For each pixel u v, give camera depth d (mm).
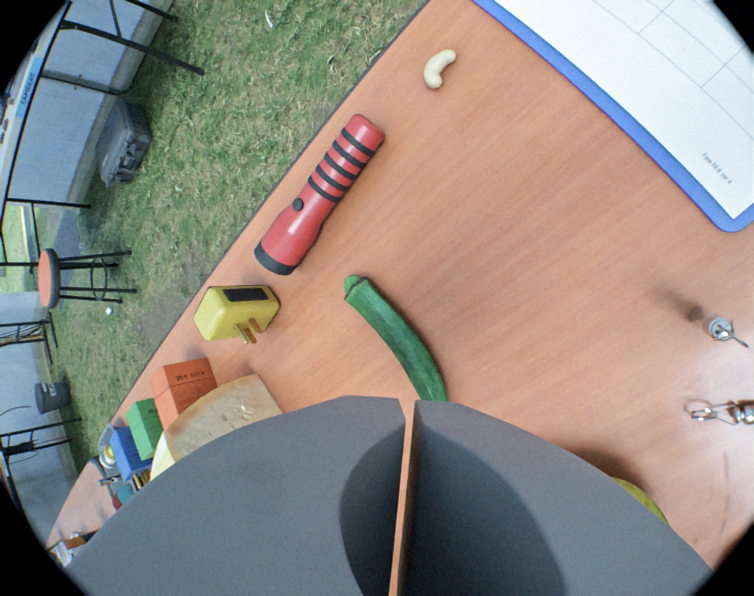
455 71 247
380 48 1145
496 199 236
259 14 1460
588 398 210
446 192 254
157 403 382
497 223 236
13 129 1250
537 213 223
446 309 257
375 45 1139
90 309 2572
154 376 382
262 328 348
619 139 197
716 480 173
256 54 1469
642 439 195
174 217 1836
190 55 1752
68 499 843
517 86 225
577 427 214
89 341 2616
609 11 190
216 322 298
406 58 267
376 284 288
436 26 253
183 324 442
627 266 198
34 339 3266
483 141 239
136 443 421
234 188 1558
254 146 1481
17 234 4236
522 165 226
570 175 212
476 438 65
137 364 2130
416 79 263
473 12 238
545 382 224
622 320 200
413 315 271
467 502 59
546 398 223
